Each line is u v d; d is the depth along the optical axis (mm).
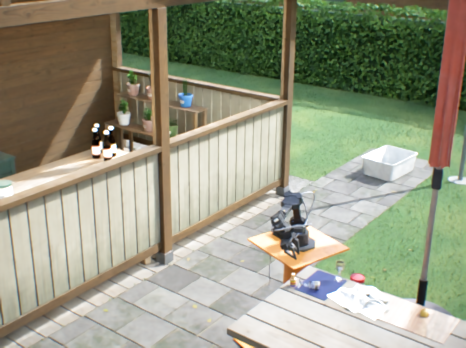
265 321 2966
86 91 7044
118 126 6818
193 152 4991
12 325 3904
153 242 4838
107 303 4439
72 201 4087
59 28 6568
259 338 2842
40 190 3828
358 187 6485
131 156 4413
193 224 5200
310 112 9095
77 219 4156
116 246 4515
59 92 6749
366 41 9981
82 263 4297
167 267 4921
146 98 6829
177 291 4602
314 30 10386
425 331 2899
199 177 5129
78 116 7031
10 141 6391
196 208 5186
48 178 4309
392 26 9552
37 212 3878
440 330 2908
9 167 5917
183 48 12248
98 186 4243
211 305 4429
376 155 6992
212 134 5139
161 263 4975
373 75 10067
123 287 4639
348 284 3282
